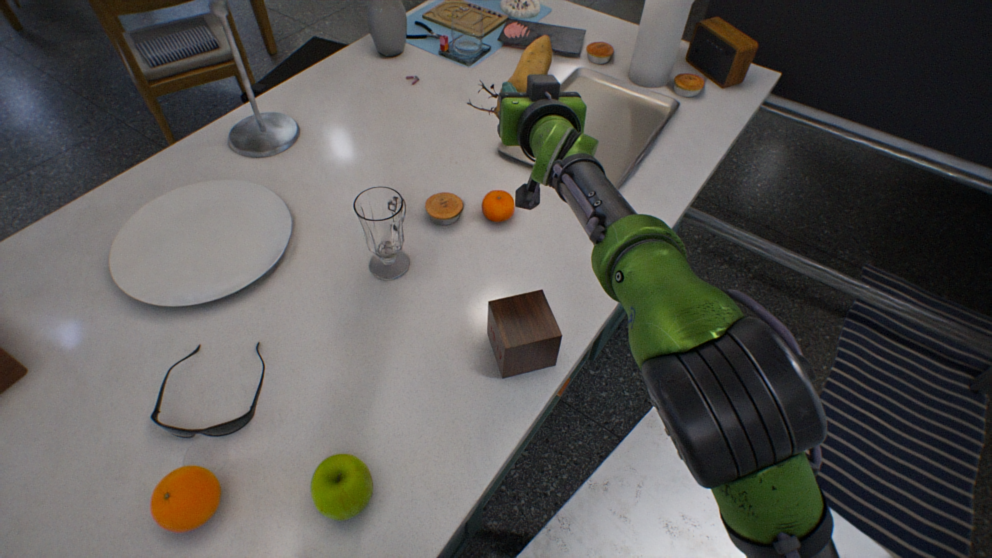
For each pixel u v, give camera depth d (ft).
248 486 2.377
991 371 5.867
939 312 6.750
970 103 4.391
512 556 4.953
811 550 0.980
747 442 0.884
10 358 2.595
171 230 3.274
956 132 4.569
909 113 4.676
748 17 4.922
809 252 7.362
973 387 6.016
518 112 2.009
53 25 10.619
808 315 6.709
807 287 6.984
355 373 2.731
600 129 4.021
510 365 2.647
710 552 2.204
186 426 2.539
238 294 3.017
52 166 8.082
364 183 3.604
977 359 6.332
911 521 5.205
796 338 6.495
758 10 4.841
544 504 5.242
